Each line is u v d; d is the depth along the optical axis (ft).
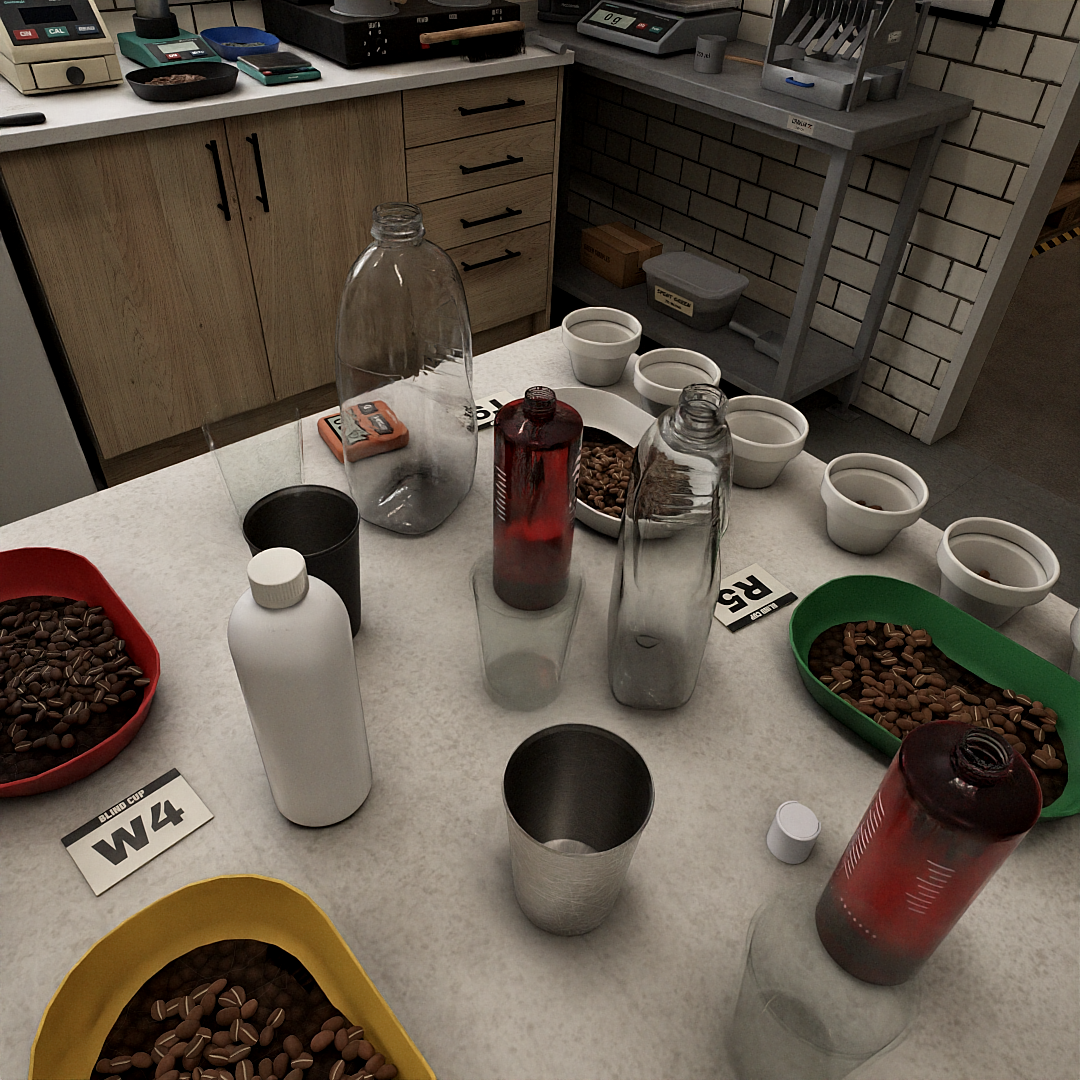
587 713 2.038
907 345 8.165
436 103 7.058
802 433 2.666
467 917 1.658
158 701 2.008
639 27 7.490
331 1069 1.415
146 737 1.932
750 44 8.037
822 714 2.067
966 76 6.852
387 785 1.868
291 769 1.630
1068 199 12.631
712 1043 1.510
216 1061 1.411
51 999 1.407
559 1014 1.534
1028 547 2.309
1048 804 1.893
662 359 2.994
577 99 10.147
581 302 10.425
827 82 6.387
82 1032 1.441
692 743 1.987
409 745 1.948
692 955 1.623
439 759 1.923
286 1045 1.438
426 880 1.710
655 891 1.714
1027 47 6.454
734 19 7.759
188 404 7.046
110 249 6.029
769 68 6.698
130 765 1.877
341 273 7.324
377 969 1.578
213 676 2.071
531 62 7.283
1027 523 7.552
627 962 1.608
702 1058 1.491
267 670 1.443
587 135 10.254
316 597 1.474
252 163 6.350
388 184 7.166
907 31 6.360
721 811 1.857
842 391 8.604
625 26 7.580
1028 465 8.229
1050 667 2.065
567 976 1.584
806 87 6.453
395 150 7.043
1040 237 12.567
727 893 1.718
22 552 2.209
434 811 1.826
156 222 6.132
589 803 1.700
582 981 1.578
